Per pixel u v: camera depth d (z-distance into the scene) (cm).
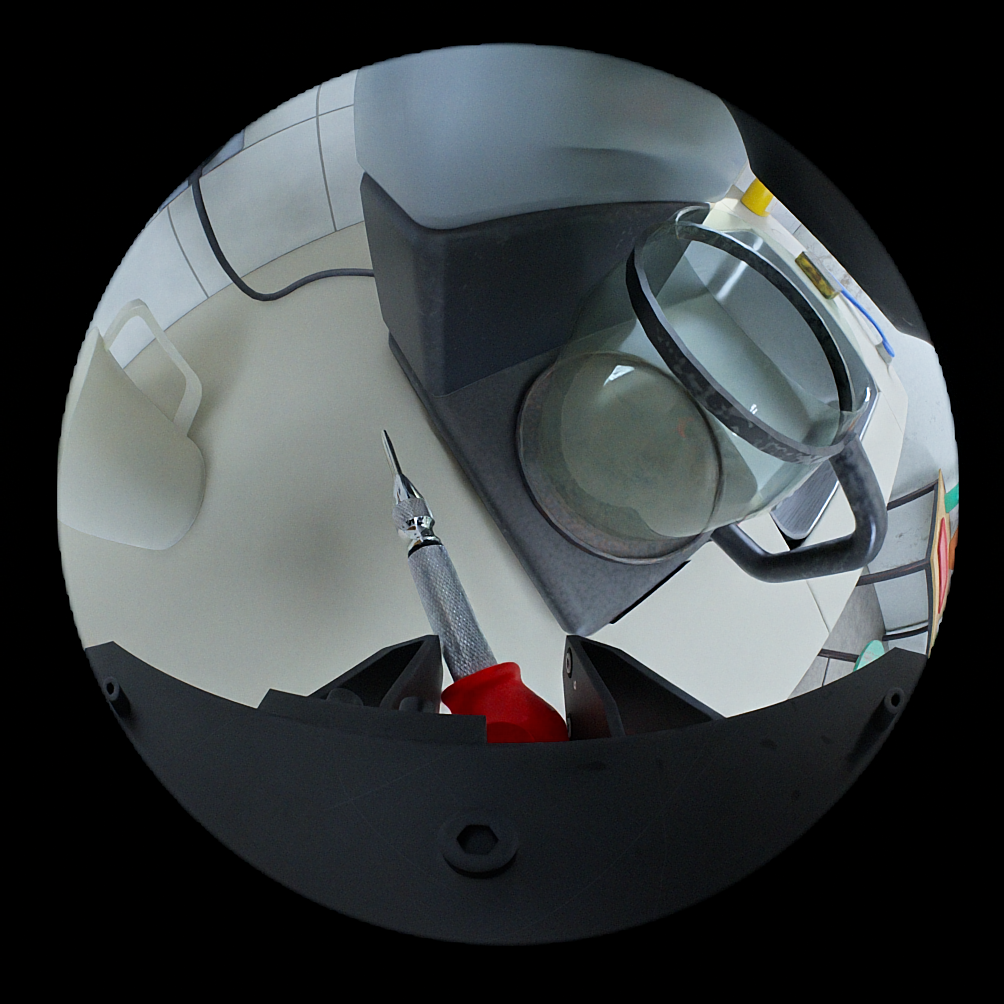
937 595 51.7
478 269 13.1
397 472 12.7
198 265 21.4
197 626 18.3
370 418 24.2
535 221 12.1
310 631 19.7
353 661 19.6
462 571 22.2
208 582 19.3
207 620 18.6
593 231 13.9
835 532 27.6
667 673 21.9
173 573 18.9
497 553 22.8
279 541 20.9
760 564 15.8
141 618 17.2
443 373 18.9
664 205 14.2
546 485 20.9
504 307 16.3
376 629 20.4
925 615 89.9
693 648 22.6
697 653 22.6
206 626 18.4
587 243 14.6
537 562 20.2
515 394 22.7
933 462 76.7
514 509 20.7
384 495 22.8
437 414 22.4
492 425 21.9
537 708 7.7
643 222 14.7
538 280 15.7
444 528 22.8
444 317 14.8
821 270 40.1
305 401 23.9
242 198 18.8
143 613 17.4
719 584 24.2
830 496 28.8
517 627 21.6
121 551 18.1
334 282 27.4
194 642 17.9
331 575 20.9
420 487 23.3
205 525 20.3
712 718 5.4
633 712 7.2
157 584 18.3
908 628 106.2
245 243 23.5
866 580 90.2
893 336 76.7
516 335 19.2
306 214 25.4
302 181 21.6
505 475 21.1
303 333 25.5
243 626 19.0
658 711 6.6
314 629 19.8
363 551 21.6
